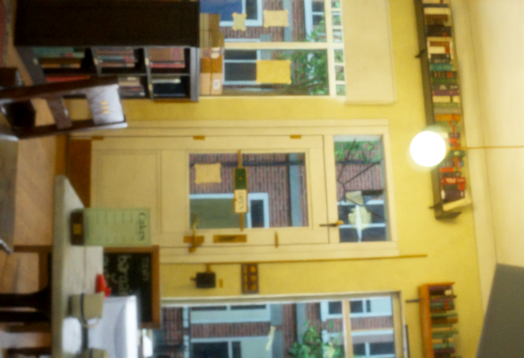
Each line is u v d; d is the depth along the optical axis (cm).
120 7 507.5
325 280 709.4
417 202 747.4
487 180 752.0
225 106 746.8
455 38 808.7
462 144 773.8
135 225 224.4
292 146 745.6
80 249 237.5
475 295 727.1
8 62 473.3
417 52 797.6
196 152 729.7
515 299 5.9
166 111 735.7
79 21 499.7
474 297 726.4
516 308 5.7
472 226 748.5
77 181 700.8
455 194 734.7
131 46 500.4
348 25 781.5
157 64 535.8
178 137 730.1
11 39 481.4
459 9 817.6
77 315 210.6
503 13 716.9
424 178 756.2
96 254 277.3
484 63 764.1
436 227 742.5
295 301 709.8
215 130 738.2
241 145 737.8
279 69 783.3
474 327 717.1
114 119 281.6
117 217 223.6
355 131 760.6
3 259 448.3
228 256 700.5
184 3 515.1
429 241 737.0
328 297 715.7
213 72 558.2
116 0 507.9
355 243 725.5
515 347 5.0
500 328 5.3
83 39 495.7
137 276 490.7
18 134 276.7
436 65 773.6
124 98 588.1
